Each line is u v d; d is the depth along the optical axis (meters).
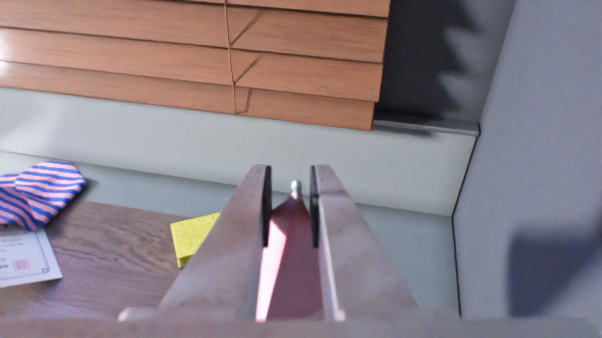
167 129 0.625
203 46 0.512
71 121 0.651
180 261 0.534
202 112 0.595
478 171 0.515
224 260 0.114
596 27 0.271
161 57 0.521
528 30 0.401
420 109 0.547
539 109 0.349
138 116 0.621
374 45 0.459
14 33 0.548
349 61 0.488
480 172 0.505
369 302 0.098
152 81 0.540
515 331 0.067
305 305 0.262
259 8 0.473
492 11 0.462
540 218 0.319
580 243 0.256
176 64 0.519
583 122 0.273
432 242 0.584
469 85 0.516
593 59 0.270
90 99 0.619
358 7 0.433
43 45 0.544
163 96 0.540
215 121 0.600
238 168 0.643
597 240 0.238
